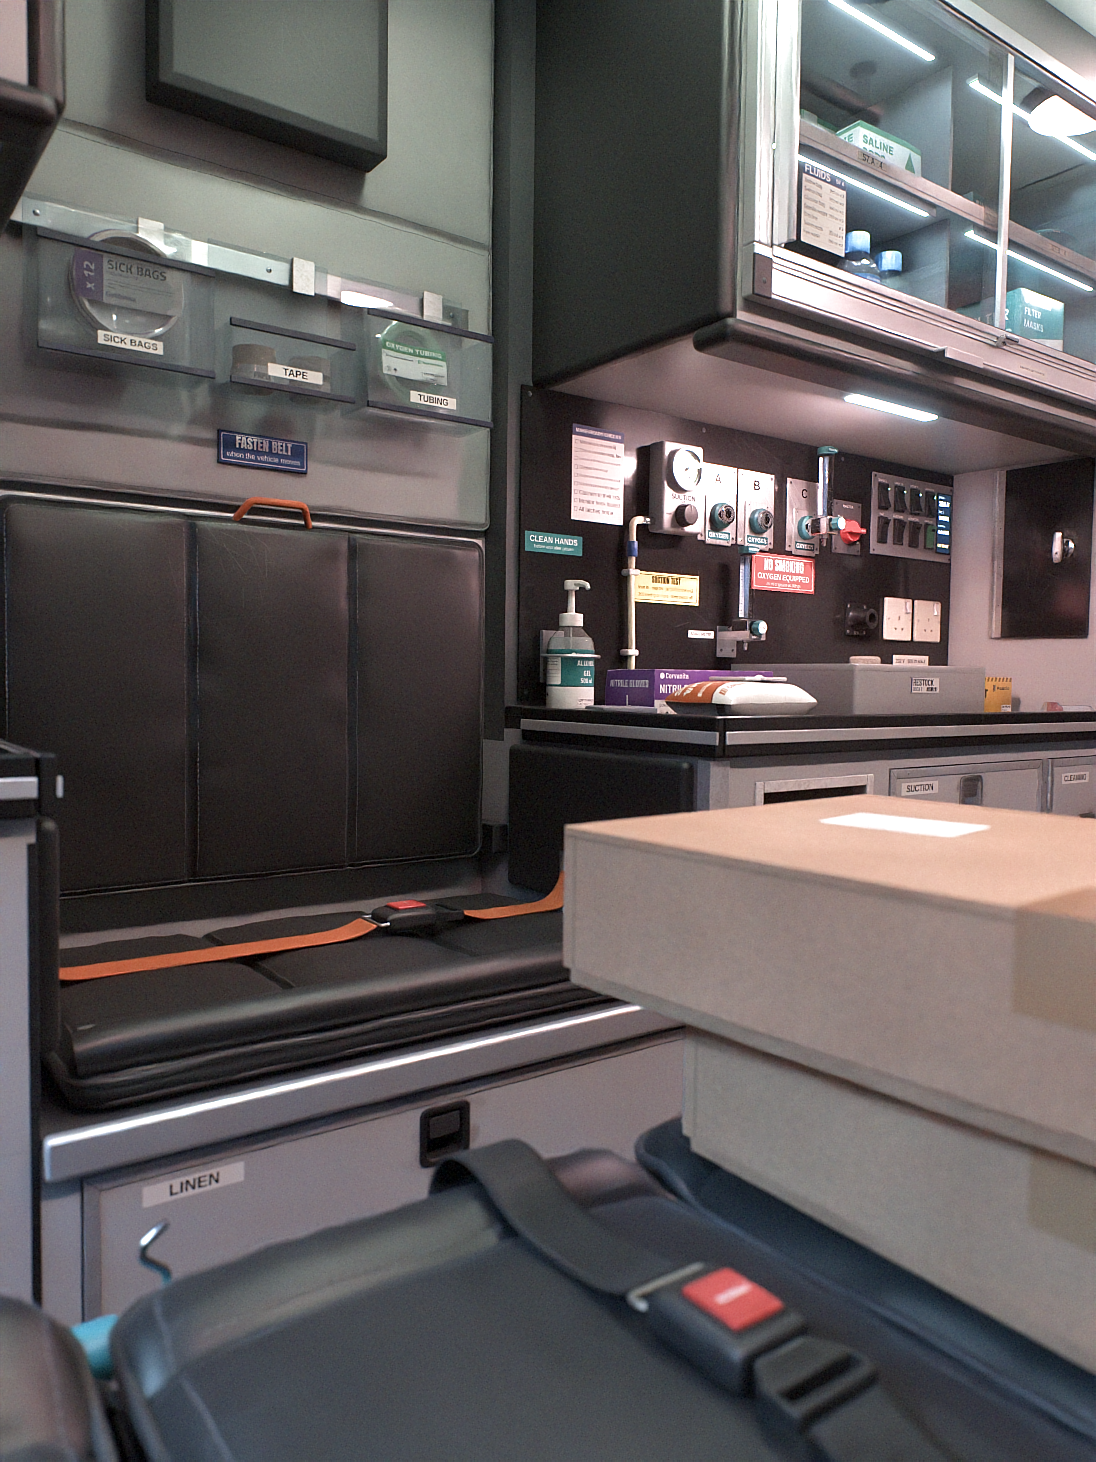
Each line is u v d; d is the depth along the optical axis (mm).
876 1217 593
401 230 1502
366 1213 991
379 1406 474
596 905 714
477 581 1549
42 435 1240
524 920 1325
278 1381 493
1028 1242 518
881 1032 546
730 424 1826
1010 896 512
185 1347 523
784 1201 681
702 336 1306
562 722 1452
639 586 1737
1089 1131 466
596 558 1681
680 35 1325
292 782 1385
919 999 529
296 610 1377
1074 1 1671
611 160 1438
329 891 1507
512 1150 680
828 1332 535
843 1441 439
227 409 1361
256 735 1354
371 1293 564
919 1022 529
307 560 1386
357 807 1450
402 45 1482
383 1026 1006
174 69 1242
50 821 838
